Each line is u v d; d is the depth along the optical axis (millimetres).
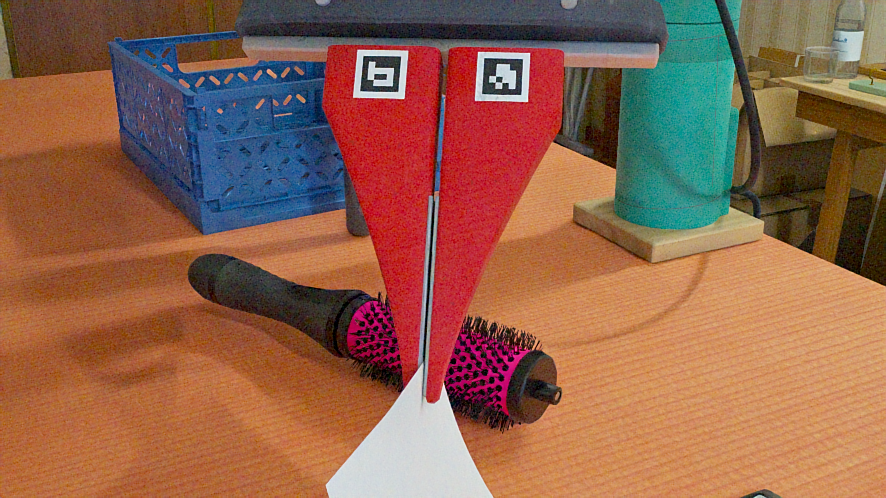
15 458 529
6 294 737
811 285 737
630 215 819
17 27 3491
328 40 342
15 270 782
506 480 505
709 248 802
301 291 630
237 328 678
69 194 968
